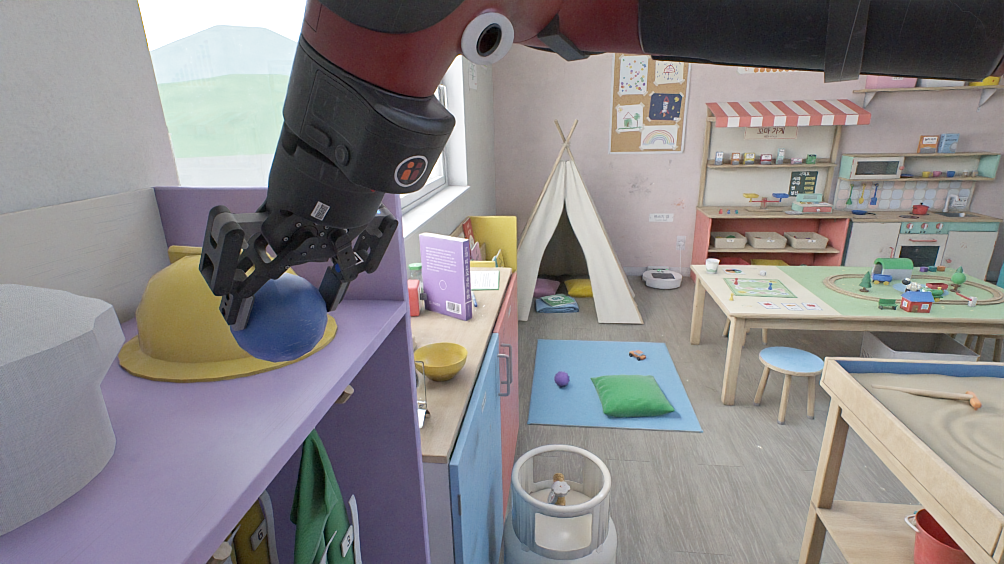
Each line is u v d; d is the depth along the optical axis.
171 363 0.542
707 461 2.147
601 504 1.264
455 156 3.125
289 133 0.320
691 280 4.412
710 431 2.346
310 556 0.669
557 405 2.557
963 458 1.037
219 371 0.532
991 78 3.670
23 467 0.342
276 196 0.336
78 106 0.640
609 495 1.301
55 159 0.613
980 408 1.194
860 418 1.213
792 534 1.777
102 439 0.402
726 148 4.134
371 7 0.257
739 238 4.040
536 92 4.181
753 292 2.619
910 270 2.755
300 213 0.334
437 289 1.584
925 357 2.494
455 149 3.112
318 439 0.687
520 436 2.333
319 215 0.335
